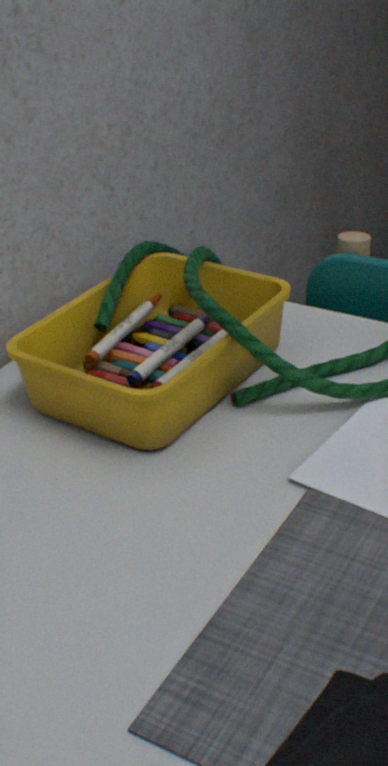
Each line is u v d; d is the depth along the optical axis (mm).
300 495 492
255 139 882
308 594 428
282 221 969
